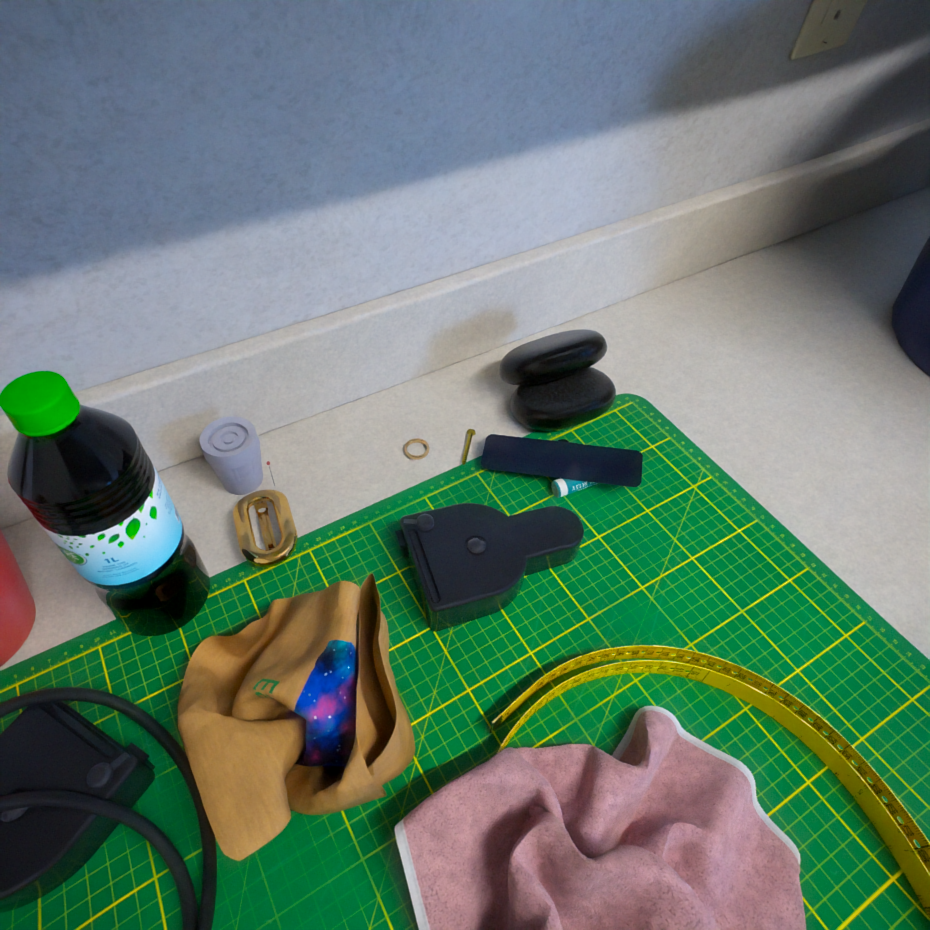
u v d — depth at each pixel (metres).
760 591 0.476
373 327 0.544
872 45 0.656
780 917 0.342
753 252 0.768
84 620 0.452
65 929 0.343
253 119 0.406
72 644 0.438
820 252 0.772
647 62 0.528
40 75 0.342
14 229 0.381
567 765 0.381
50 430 0.308
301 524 0.507
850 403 0.608
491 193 0.537
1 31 0.327
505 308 0.612
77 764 0.361
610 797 0.358
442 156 0.491
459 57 0.446
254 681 0.363
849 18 0.606
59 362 0.449
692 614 0.463
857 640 0.453
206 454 0.484
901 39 0.673
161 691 0.419
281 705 0.386
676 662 0.420
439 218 0.528
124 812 0.346
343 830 0.371
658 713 0.398
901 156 0.788
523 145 0.522
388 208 0.497
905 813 0.370
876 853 0.372
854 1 0.594
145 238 0.422
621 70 0.521
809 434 0.581
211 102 0.388
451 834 0.341
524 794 0.363
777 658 0.443
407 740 0.377
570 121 0.529
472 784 0.351
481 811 0.355
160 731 0.391
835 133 0.722
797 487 0.542
